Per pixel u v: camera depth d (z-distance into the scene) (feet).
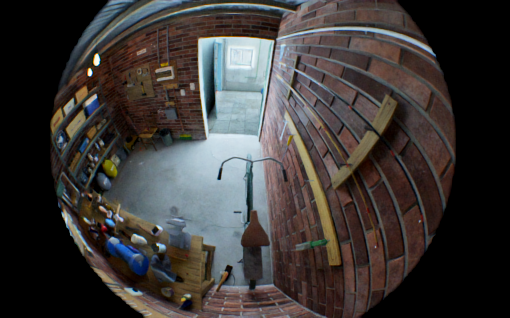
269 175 5.612
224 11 3.169
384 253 0.340
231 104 13.218
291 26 2.766
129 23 1.131
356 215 0.948
